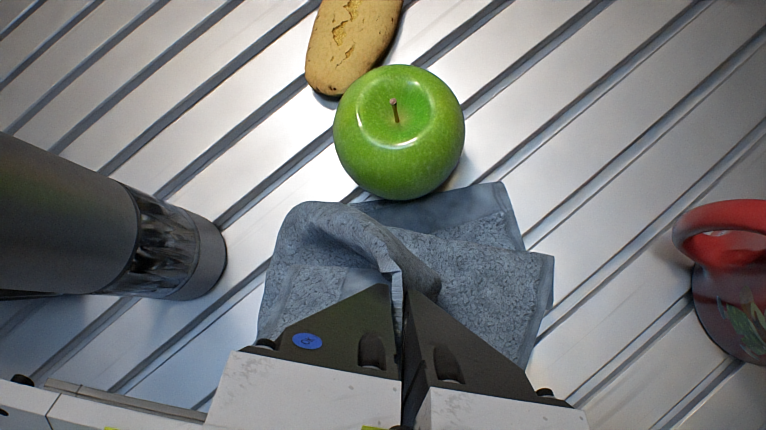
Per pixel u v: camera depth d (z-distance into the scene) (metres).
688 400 0.286
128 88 0.370
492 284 0.283
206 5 0.369
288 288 0.254
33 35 0.388
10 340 0.338
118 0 0.382
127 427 0.103
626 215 0.301
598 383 0.296
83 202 0.190
